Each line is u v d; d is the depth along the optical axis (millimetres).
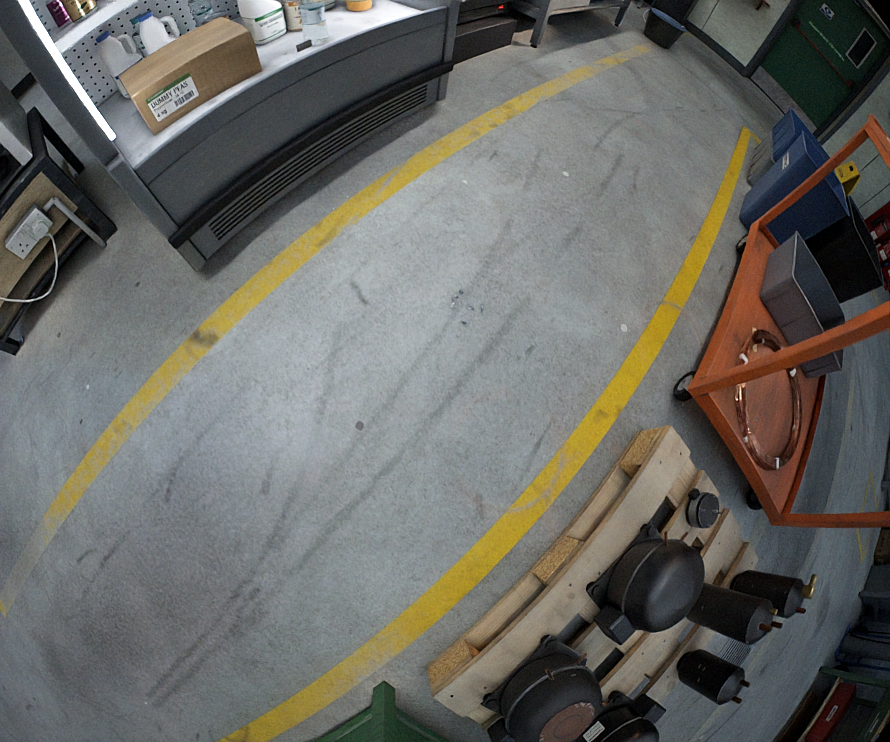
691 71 1380
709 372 722
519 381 869
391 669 710
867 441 832
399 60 778
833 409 870
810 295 735
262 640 717
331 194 979
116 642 678
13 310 770
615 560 640
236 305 898
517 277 930
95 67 550
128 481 791
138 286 911
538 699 444
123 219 968
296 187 984
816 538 741
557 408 856
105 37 446
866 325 223
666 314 923
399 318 897
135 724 602
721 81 1428
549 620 613
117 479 790
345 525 789
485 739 653
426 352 880
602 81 1195
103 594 711
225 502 792
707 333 916
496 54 1191
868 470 793
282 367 866
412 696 691
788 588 403
